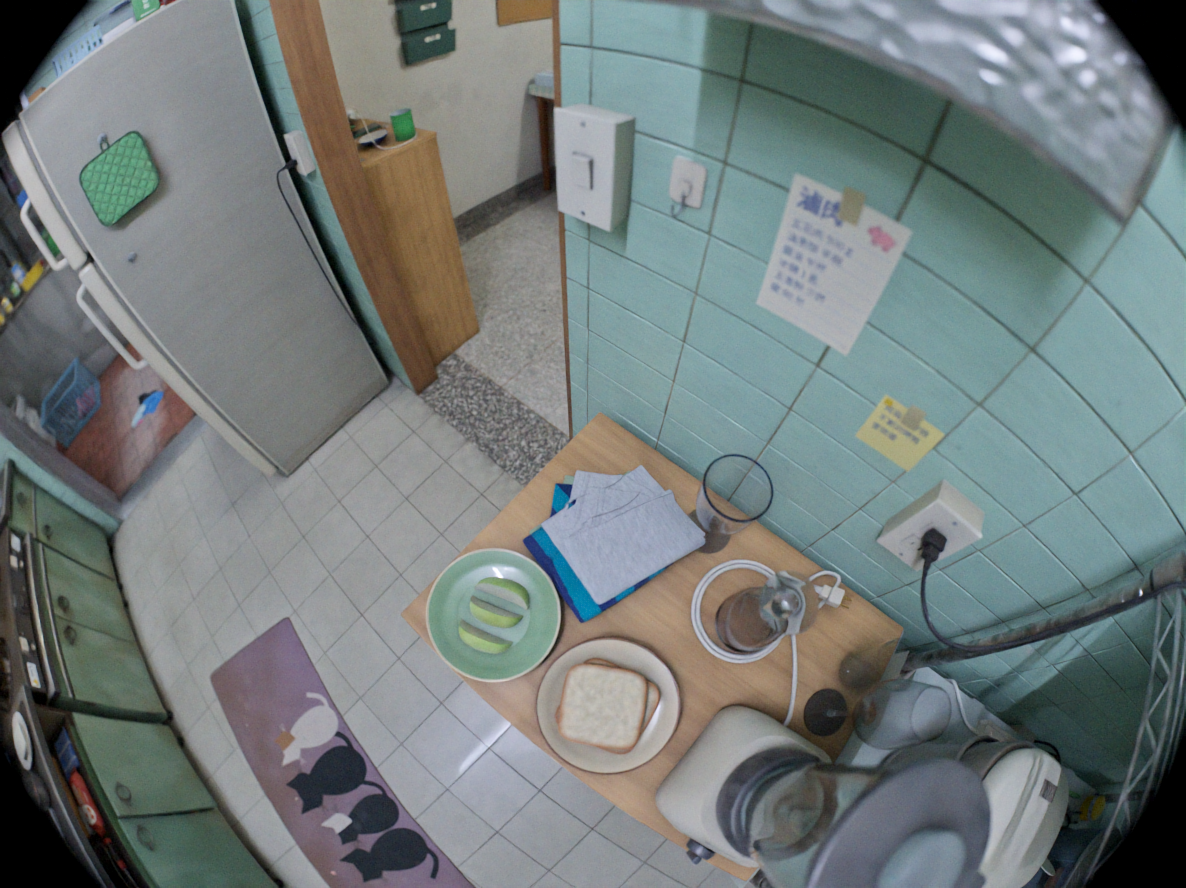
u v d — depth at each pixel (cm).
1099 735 30.1
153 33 32.6
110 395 181.0
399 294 139.7
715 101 29.0
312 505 151.4
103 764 46.5
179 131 56.9
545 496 64.9
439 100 172.2
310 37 60.7
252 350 114.2
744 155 31.3
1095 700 29.9
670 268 46.5
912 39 10.7
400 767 106.1
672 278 47.3
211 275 88.9
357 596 134.8
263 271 103.2
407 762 107.3
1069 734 37.1
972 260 23.5
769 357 45.7
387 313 140.3
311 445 157.9
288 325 121.5
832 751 45.1
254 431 130.1
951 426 33.8
